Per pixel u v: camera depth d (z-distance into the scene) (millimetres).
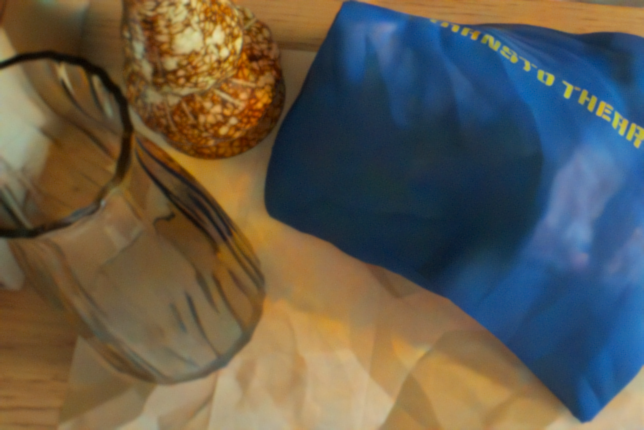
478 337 706
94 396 703
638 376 697
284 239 726
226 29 669
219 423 697
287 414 697
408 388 699
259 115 713
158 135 747
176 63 661
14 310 719
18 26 688
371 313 712
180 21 643
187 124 701
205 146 714
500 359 702
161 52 655
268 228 728
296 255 723
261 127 739
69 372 708
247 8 726
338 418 695
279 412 697
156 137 747
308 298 715
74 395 704
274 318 713
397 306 712
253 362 706
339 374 702
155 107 702
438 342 706
